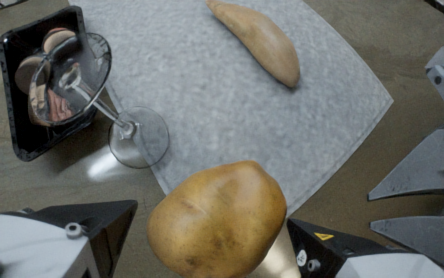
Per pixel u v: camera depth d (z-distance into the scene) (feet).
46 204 0.813
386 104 1.029
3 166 0.846
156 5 1.134
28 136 0.795
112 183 0.870
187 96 0.977
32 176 0.844
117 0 1.153
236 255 0.339
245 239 0.345
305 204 0.882
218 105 0.971
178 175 0.883
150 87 0.982
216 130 0.940
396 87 1.086
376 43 1.176
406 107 1.051
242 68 1.028
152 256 0.795
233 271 0.335
